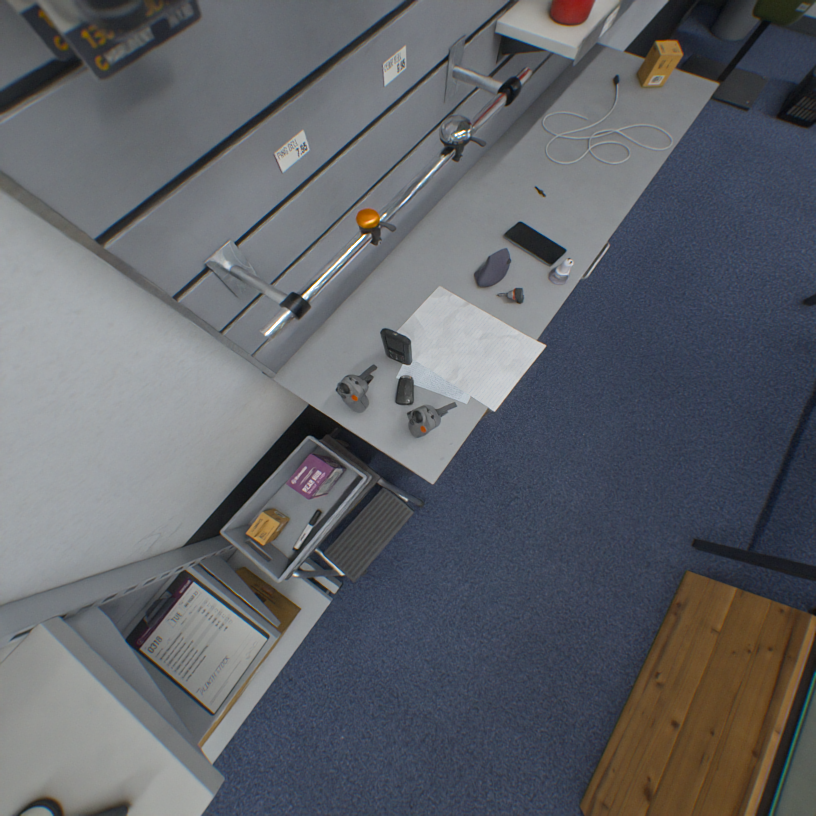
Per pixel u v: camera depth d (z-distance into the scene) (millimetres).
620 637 1241
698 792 865
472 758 1136
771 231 1824
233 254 421
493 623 1261
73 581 611
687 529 1355
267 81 332
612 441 1472
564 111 930
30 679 489
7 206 261
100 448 478
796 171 1960
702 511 1375
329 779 1124
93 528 568
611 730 1155
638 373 1572
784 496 1389
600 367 1585
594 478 1423
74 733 468
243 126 351
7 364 325
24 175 238
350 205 556
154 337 440
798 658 865
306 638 1254
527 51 627
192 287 408
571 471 1434
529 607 1275
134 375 450
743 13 2217
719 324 1648
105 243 306
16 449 381
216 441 720
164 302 384
